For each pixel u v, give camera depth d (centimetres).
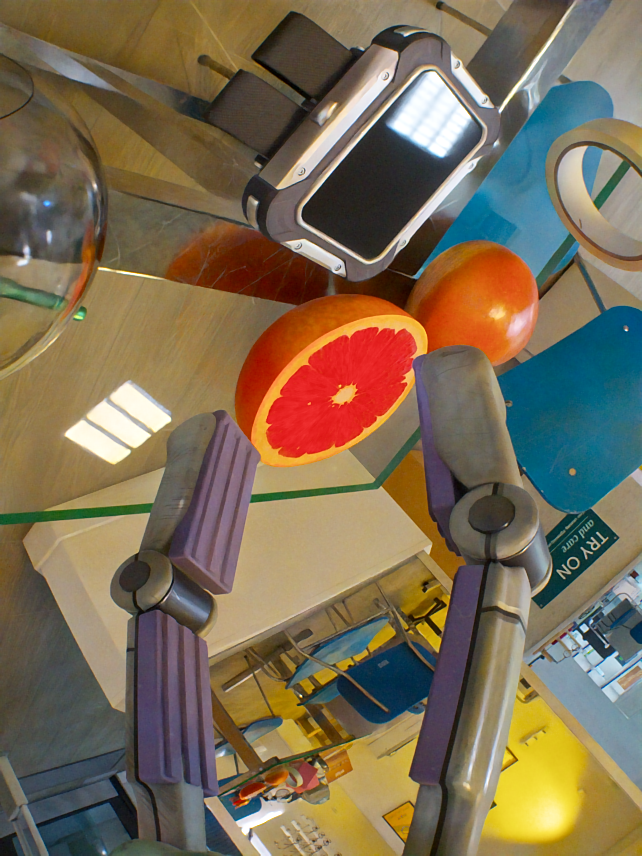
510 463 8.7
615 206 192.5
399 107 20.9
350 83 20.1
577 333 98.6
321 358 29.3
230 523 11.4
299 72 20.0
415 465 236.2
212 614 10.5
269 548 150.3
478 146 24.7
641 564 284.2
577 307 199.4
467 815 5.7
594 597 298.4
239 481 12.1
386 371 33.5
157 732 7.6
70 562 137.9
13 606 166.2
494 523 7.7
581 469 87.9
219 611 136.1
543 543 8.0
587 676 665.6
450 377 10.0
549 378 94.5
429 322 35.4
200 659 9.5
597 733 648.8
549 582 316.5
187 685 8.8
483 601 7.2
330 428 34.6
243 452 12.4
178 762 7.5
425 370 10.4
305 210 22.6
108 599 132.9
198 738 8.4
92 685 241.8
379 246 26.4
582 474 87.6
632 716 598.5
